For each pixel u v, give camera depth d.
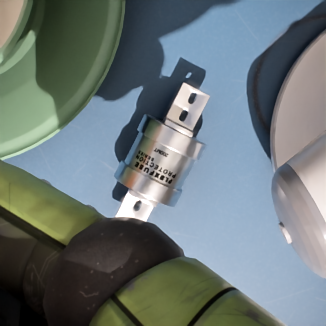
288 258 0.289
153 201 0.257
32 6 0.213
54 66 0.265
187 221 0.286
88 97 0.259
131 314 0.082
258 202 0.286
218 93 0.281
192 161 0.262
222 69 0.280
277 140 0.276
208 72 0.280
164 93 0.280
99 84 0.259
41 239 0.095
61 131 0.280
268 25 0.278
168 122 0.254
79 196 0.284
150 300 0.083
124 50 0.278
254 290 0.290
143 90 0.280
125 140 0.282
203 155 0.283
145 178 0.255
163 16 0.277
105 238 0.091
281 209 0.224
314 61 0.272
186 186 0.285
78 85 0.260
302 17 0.278
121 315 0.083
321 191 0.211
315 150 0.222
